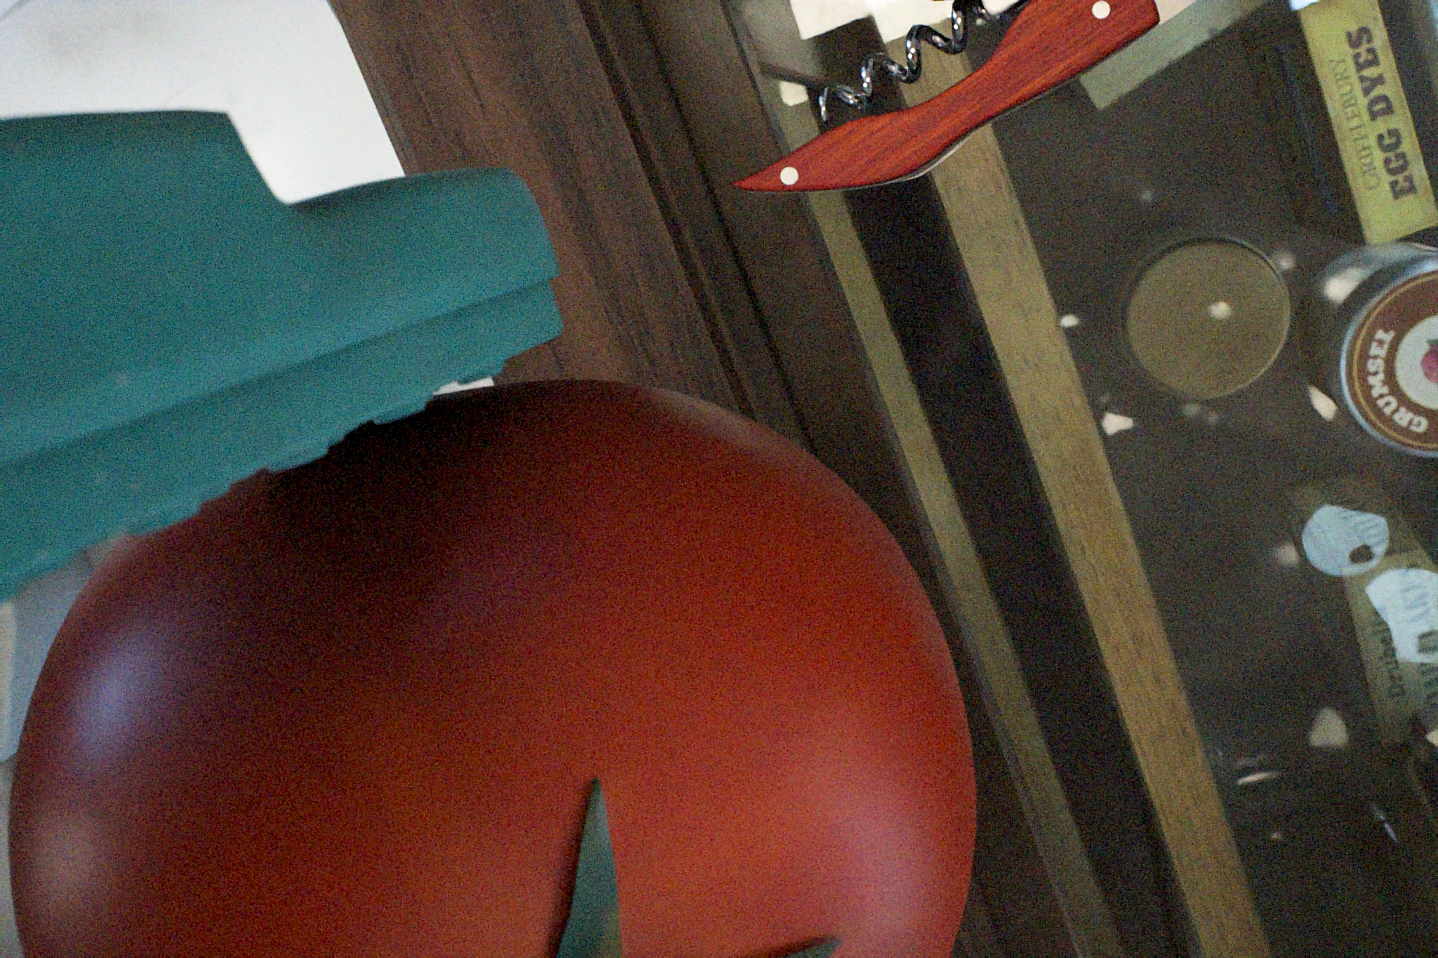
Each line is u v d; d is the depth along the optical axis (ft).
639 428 0.245
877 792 0.231
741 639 0.223
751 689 0.221
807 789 0.224
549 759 0.212
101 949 0.208
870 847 0.231
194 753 0.206
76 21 1.431
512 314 0.224
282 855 0.203
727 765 0.219
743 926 0.226
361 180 1.413
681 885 0.222
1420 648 2.999
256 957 0.204
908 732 0.239
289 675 0.208
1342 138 1.948
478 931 0.213
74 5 1.426
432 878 0.208
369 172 1.408
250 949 0.204
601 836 0.215
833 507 0.257
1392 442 1.409
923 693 0.247
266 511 0.228
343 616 0.212
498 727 0.210
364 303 0.182
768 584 0.229
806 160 0.741
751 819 0.221
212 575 0.220
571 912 0.215
